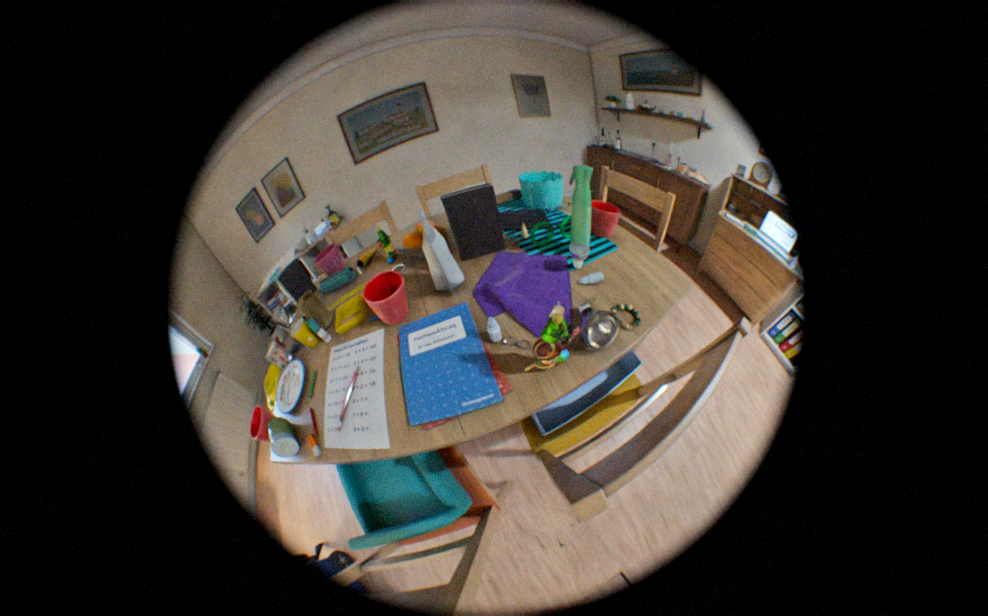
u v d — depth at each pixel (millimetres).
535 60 954
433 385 344
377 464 390
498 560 364
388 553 182
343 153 1191
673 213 1243
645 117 1024
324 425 305
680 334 932
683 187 971
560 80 1182
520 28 568
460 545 174
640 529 291
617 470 117
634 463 108
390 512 282
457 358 373
